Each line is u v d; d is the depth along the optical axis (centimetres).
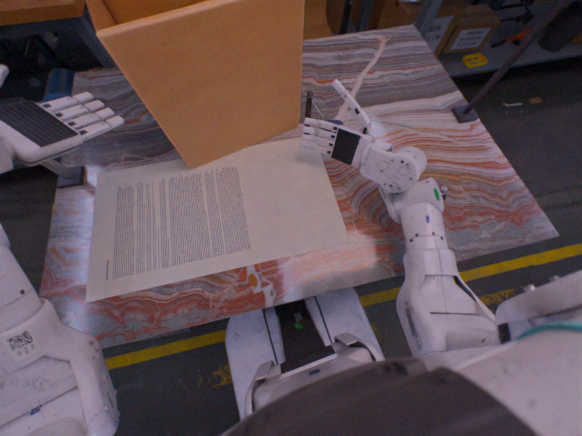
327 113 73.2
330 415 9.9
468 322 36.2
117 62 37.2
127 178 64.1
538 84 179.6
